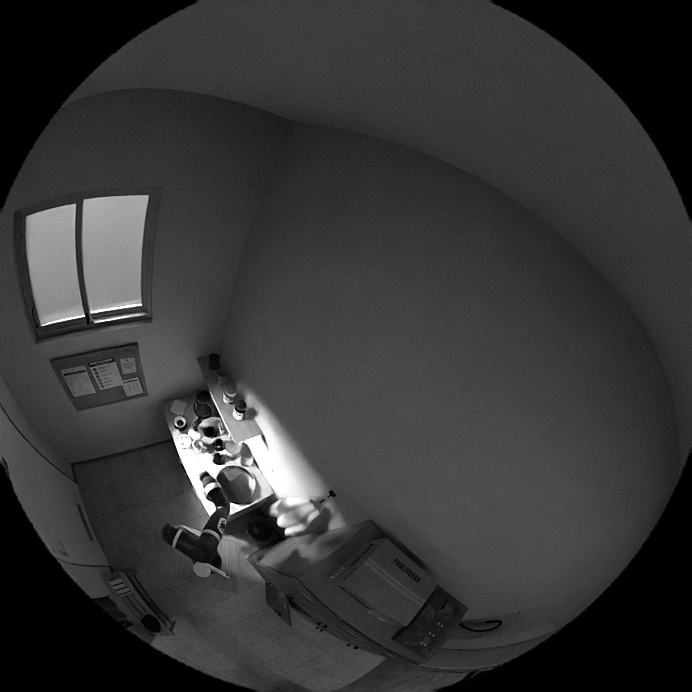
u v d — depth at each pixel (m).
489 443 0.533
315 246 0.865
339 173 0.736
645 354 0.213
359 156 0.668
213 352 1.675
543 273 0.401
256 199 1.074
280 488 1.450
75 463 1.026
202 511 1.685
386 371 0.737
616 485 0.226
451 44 0.072
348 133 0.674
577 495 0.324
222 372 1.533
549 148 0.140
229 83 0.353
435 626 0.403
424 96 0.211
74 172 0.295
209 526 0.711
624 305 0.256
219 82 0.341
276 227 1.018
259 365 1.284
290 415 1.149
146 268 0.974
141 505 1.327
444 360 0.607
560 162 0.146
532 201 0.331
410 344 0.670
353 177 0.701
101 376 0.980
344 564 0.649
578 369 0.361
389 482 0.786
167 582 0.845
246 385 1.459
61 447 0.827
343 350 0.845
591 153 0.083
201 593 0.949
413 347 0.665
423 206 0.571
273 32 0.106
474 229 0.495
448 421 0.615
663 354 0.140
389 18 0.060
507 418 0.497
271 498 1.638
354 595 0.486
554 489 0.383
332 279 0.832
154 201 0.741
